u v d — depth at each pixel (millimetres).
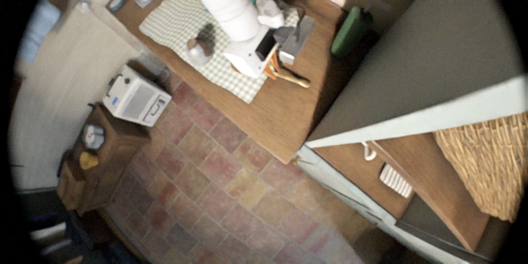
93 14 553
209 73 508
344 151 482
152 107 1216
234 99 500
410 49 169
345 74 517
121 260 976
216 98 500
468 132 119
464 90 58
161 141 1349
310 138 447
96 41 696
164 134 1359
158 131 1361
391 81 176
